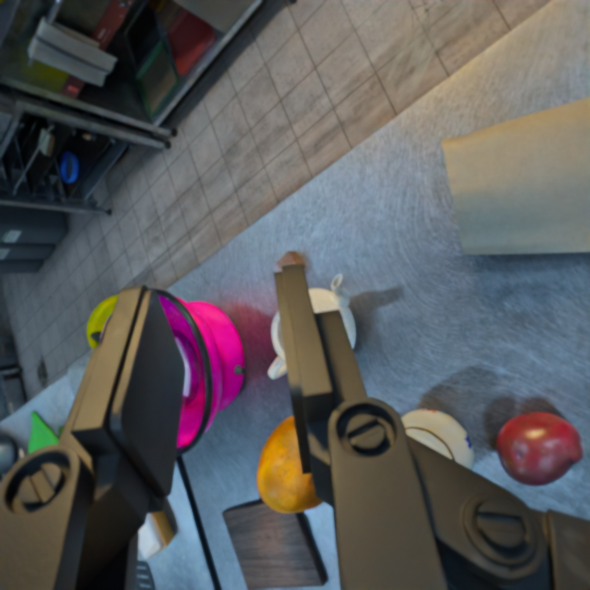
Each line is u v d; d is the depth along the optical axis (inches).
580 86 16.33
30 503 2.21
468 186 16.20
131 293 3.47
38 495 2.26
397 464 2.19
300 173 68.09
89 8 55.55
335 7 62.17
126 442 2.64
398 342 21.89
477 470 19.72
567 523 2.15
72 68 60.43
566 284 17.06
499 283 18.66
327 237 24.25
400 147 21.17
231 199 78.35
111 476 2.50
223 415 30.82
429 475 2.34
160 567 37.52
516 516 2.06
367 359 23.09
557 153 14.91
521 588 1.99
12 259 125.69
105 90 75.66
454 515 2.16
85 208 99.78
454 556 2.08
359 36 60.02
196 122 83.34
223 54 77.53
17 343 153.12
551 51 16.86
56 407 49.68
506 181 15.63
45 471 2.35
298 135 67.88
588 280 16.57
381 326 22.44
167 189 90.50
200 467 32.92
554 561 2.02
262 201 73.56
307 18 65.41
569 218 15.29
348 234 23.37
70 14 55.37
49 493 2.28
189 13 73.05
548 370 17.64
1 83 63.02
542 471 15.64
